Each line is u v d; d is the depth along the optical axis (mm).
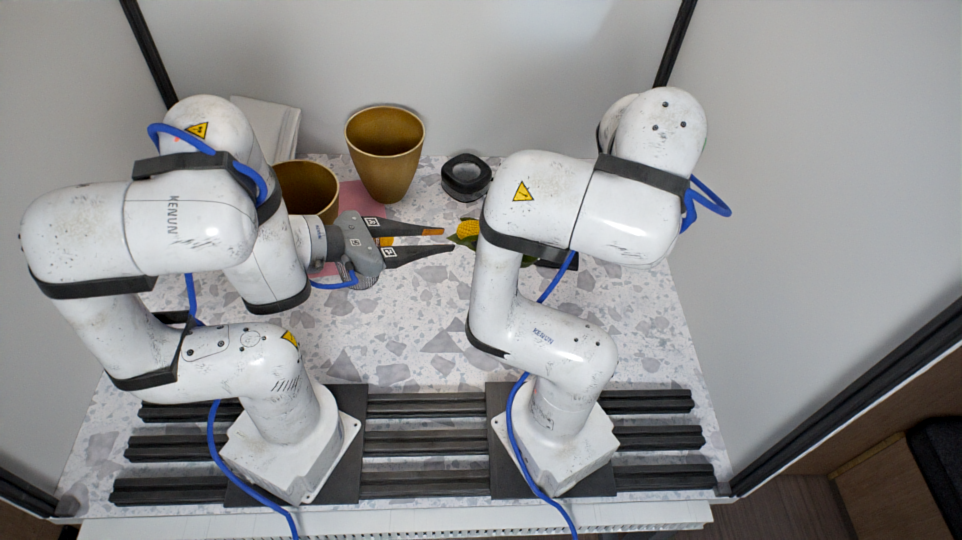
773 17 768
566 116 1197
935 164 517
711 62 942
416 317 1004
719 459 880
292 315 990
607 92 1155
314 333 971
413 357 955
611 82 1137
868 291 598
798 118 714
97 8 887
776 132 761
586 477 814
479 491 803
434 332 987
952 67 501
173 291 1004
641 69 1117
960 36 493
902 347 529
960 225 493
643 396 906
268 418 662
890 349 568
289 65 1075
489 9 1007
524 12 1014
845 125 632
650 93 503
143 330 555
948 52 505
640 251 484
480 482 807
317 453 736
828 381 658
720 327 910
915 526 1414
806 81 699
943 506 1323
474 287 596
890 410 1370
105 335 509
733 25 872
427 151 1254
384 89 1125
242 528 780
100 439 839
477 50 1068
